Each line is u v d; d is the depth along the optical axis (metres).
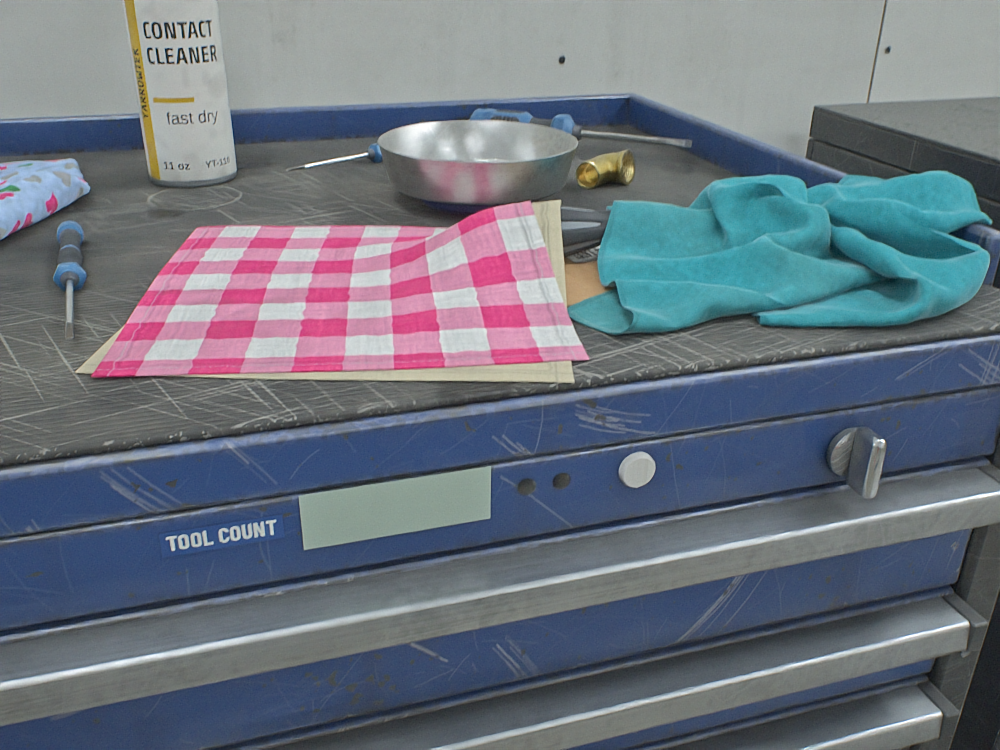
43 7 0.806
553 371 0.418
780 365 0.442
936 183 0.556
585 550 0.437
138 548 0.378
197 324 0.459
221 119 0.699
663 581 0.437
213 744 0.431
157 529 0.377
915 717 0.555
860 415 0.468
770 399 0.446
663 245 0.537
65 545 0.368
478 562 0.428
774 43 1.027
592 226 0.535
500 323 0.460
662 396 0.426
